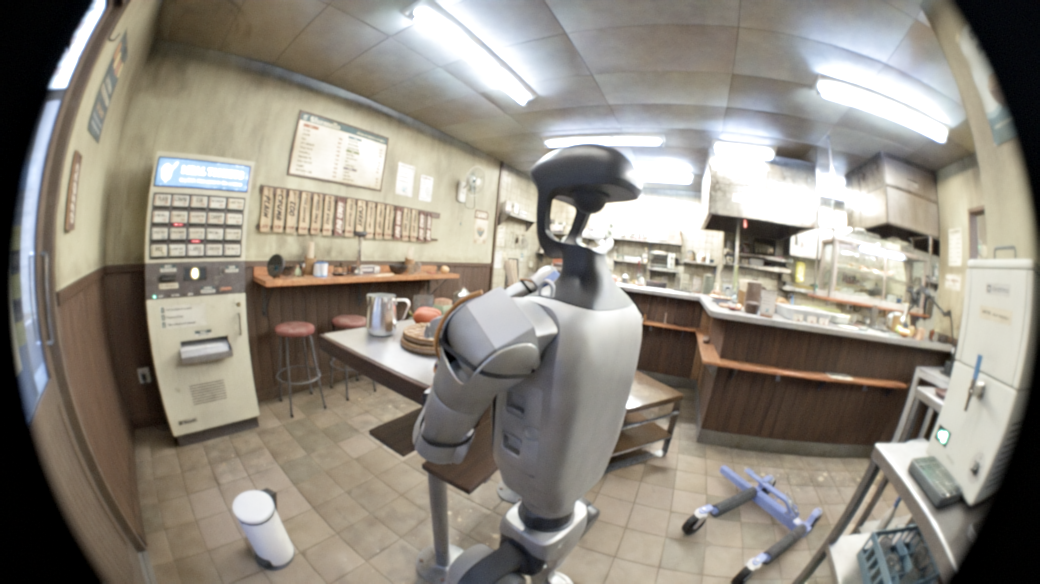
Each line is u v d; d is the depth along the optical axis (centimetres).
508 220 448.7
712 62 130.3
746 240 349.8
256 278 159.0
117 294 70.4
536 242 537.2
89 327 36.4
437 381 30.7
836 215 280.1
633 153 317.9
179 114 88.8
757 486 118.7
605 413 36.5
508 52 159.0
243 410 130.6
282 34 108.0
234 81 116.0
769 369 158.0
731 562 81.6
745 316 163.7
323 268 192.6
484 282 416.5
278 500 94.3
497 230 423.3
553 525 39.8
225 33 83.3
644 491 141.6
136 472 48.9
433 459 35.0
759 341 169.7
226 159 109.2
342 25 116.9
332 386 220.0
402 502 120.5
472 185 360.4
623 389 39.5
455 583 35.6
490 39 145.6
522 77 189.4
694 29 108.0
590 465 37.7
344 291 235.2
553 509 35.0
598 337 32.2
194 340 106.7
